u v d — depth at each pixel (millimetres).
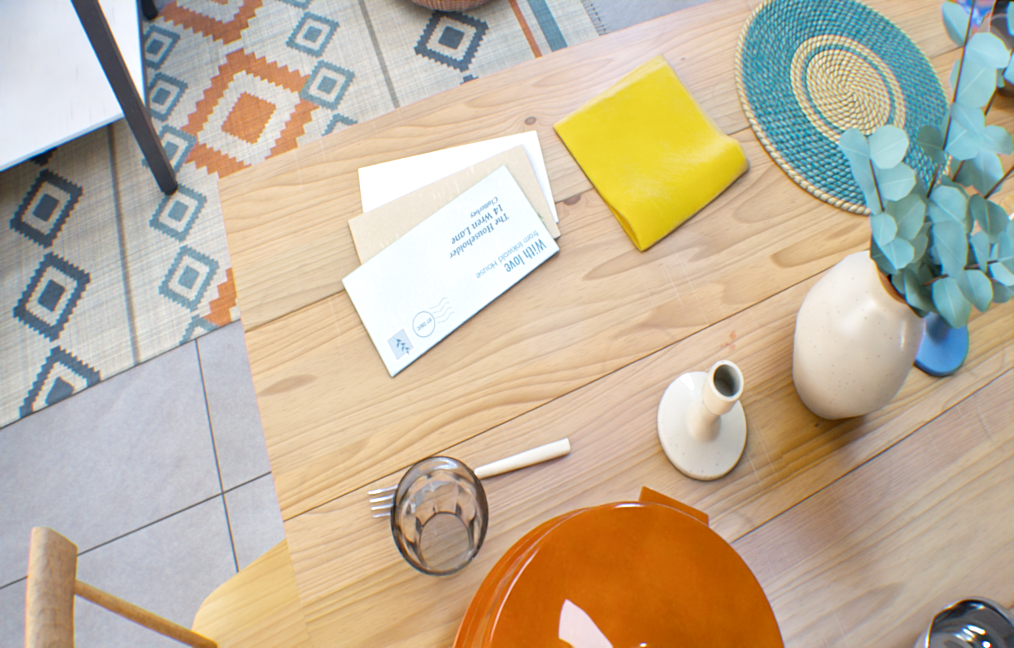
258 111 1862
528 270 819
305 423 753
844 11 996
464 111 912
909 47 974
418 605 686
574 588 473
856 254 677
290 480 729
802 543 713
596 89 930
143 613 799
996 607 621
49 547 650
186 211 1742
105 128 1841
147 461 1504
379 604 685
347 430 751
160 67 1923
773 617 472
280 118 1854
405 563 701
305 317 800
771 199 871
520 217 842
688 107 915
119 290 1655
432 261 819
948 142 481
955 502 728
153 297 1650
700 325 805
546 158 886
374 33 1970
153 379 1577
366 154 885
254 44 1954
